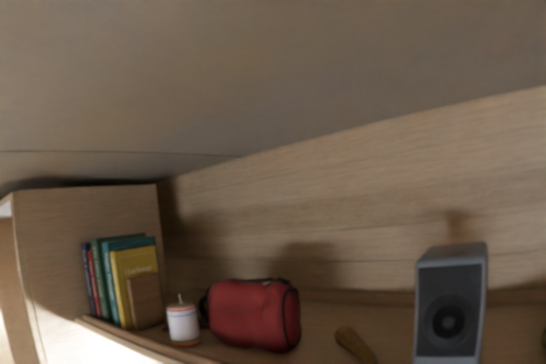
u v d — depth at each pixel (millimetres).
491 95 442
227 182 1012
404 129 601
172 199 1228
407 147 600
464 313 273
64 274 861
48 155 614
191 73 346
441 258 302
